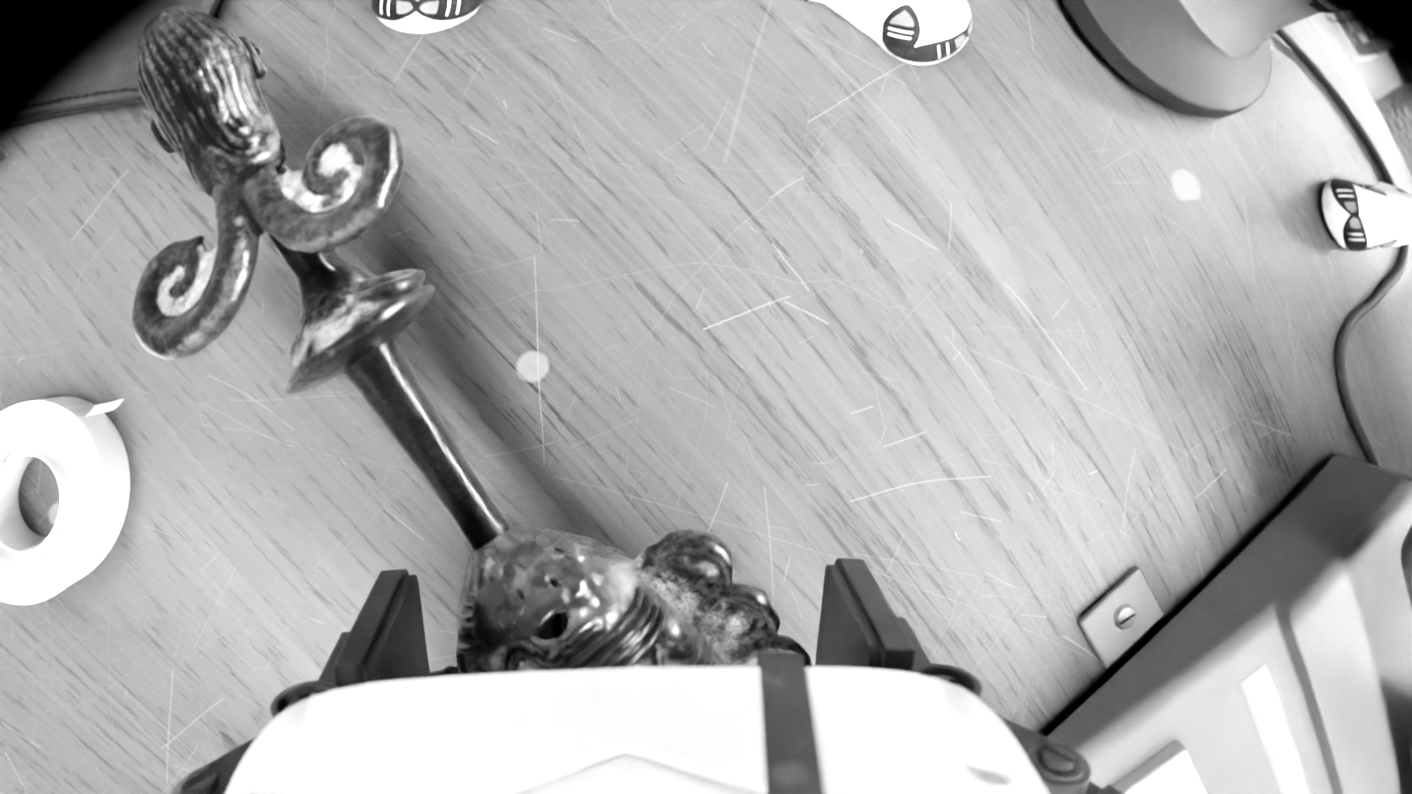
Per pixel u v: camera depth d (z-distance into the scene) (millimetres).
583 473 227
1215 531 282
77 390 174
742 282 213
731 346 221
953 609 271
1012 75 195
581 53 172
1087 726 280
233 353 186
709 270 210
